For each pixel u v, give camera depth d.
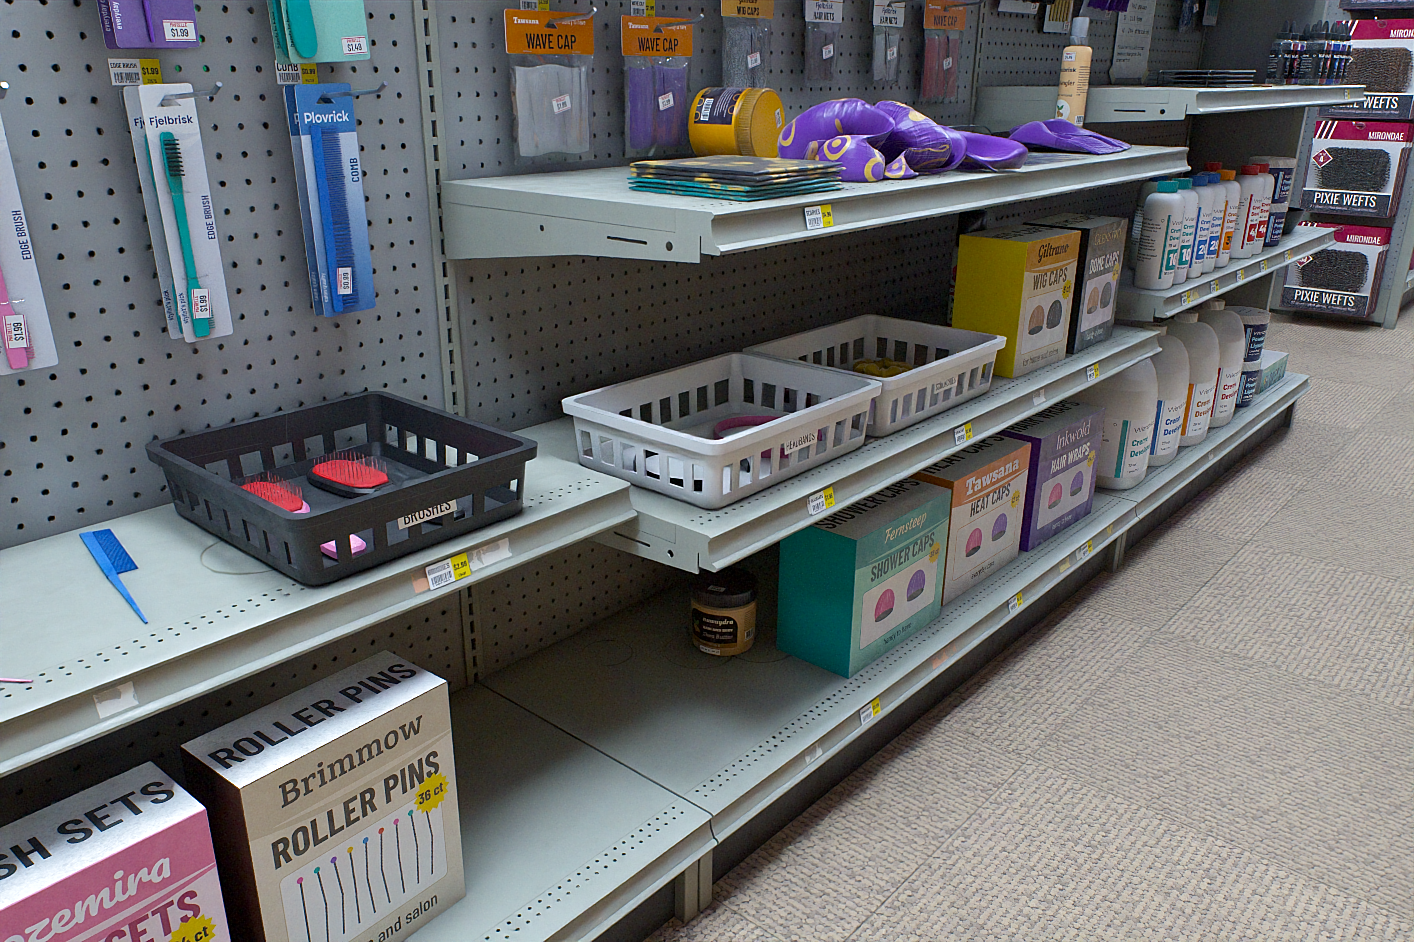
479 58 1.203
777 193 1.060
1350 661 1.768
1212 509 2.381
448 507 0.955
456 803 1.011
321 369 1.148
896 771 1.484
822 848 1.337
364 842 0.932
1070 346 1.749
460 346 1.277
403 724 0.937
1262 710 1.631
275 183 1.062
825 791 1.427
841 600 1.402
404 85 1.142
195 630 0.816
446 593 0.953
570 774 1.234
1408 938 1.202
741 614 1.462
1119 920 1.226
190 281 0.967
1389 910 1.243
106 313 0.974
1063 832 1.367
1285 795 1.439
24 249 0.865
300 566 0.871
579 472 1.141
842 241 1.818
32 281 0.875
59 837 0.768
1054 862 1.315
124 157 0.954
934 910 1.239
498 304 1.305
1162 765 1.500
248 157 1.036
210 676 0.807
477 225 1.174
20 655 0.780
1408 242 3.953
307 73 1.059
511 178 1.234
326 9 1.014
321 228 1.061
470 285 1.267
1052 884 1.279
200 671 0.803
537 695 1.389
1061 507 1.867
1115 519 1.950
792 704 1.373
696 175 1.060
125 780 0.830
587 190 1.116
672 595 1.656
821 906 1.244
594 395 1.241
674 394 1.343
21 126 0.890
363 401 1.158
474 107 1.213
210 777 0.849
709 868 1.226
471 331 1.284
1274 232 2.433
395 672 0.980
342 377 1.169
